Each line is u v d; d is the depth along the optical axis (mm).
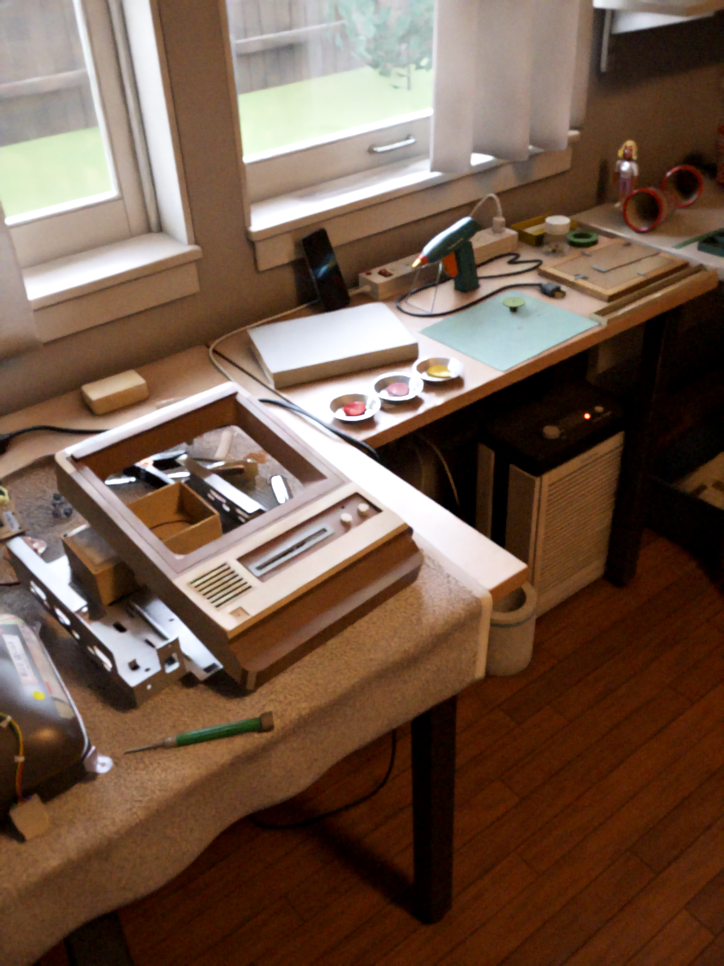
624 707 1777
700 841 1539
